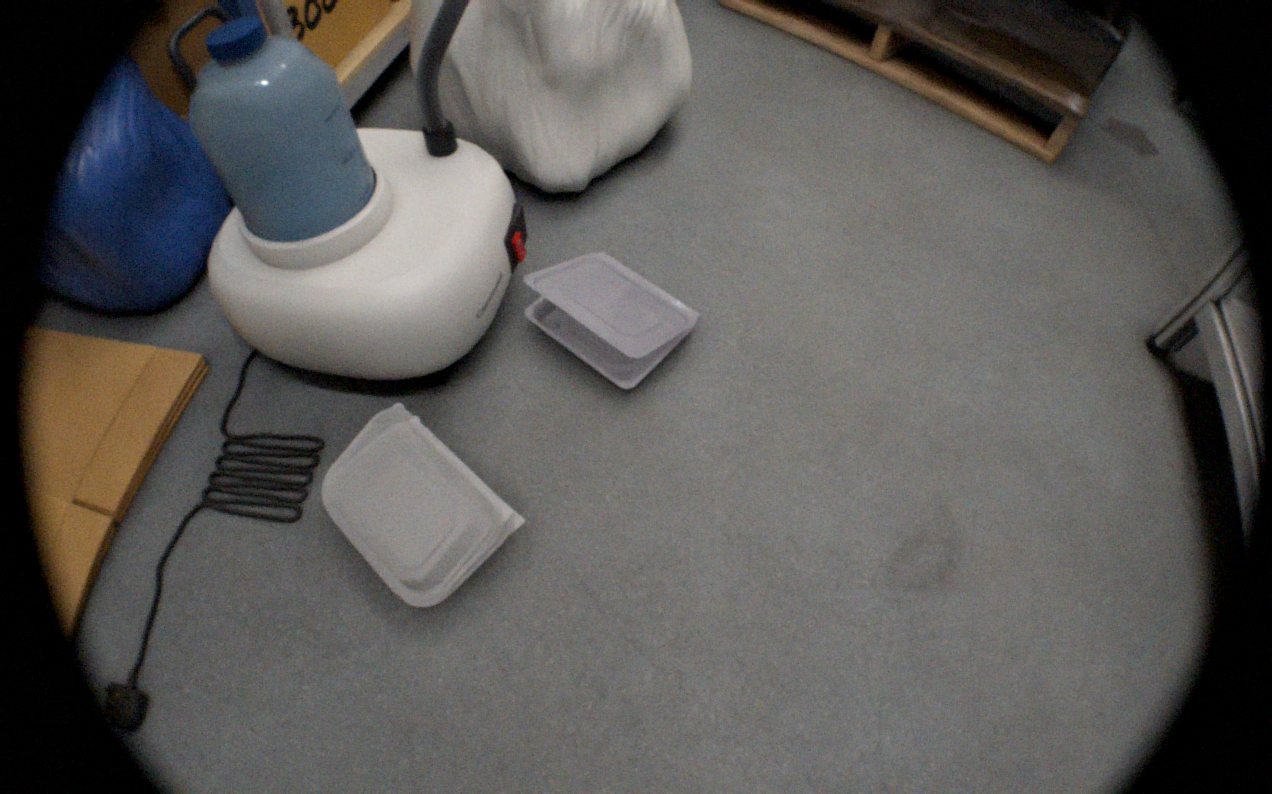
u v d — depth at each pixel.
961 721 0.506
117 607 0.518
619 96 0.817
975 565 0.592
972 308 0.799
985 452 0.670
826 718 0.508
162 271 0.684
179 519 0.578
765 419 0.682
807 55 1.193
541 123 0.771
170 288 0.710
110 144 0.546
